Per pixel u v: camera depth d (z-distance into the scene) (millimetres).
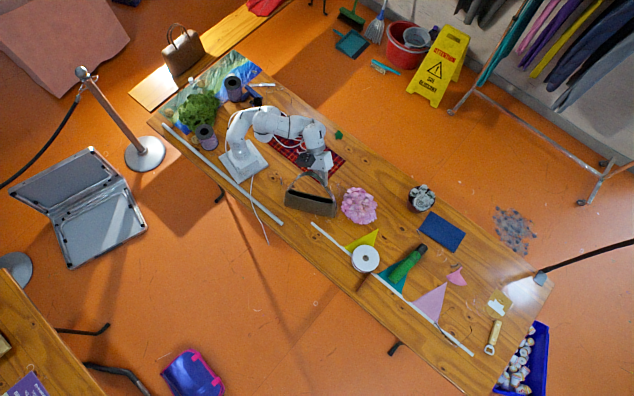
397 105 3013
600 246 2566
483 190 2728
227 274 2490
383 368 2275
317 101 3026
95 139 2887
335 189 1898
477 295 1698
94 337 2332
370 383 2243
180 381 2120
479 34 2862
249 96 2117
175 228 2612
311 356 2300
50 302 2411
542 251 2553
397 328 1644
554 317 2382
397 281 1676
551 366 2268
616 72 2377
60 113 2985
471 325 1648
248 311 2400
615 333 2345
